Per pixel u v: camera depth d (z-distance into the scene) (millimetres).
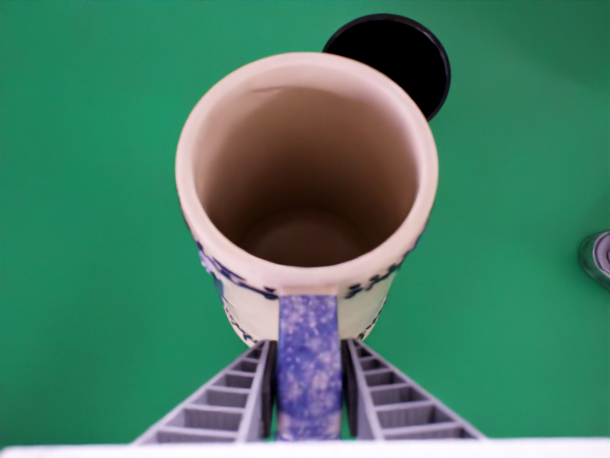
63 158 379
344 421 334
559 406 332
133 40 398
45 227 367
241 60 392
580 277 350
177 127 382
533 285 350
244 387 113
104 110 386
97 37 400
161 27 400
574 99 378
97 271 360
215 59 393
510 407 333
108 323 351
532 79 383
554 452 51
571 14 393
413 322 346
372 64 324
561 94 379
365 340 345
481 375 338
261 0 403
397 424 94
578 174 366
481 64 386
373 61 322
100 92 389
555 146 371
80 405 340
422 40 288
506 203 363
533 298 348
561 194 363
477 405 334
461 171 369
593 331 342
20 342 350
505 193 364
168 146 378
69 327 352
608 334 341
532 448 51
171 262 360
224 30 398
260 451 51
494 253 355
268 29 397
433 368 340
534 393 335
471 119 377
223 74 390
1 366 347
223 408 94
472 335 344
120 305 354
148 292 355
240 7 402
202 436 84
